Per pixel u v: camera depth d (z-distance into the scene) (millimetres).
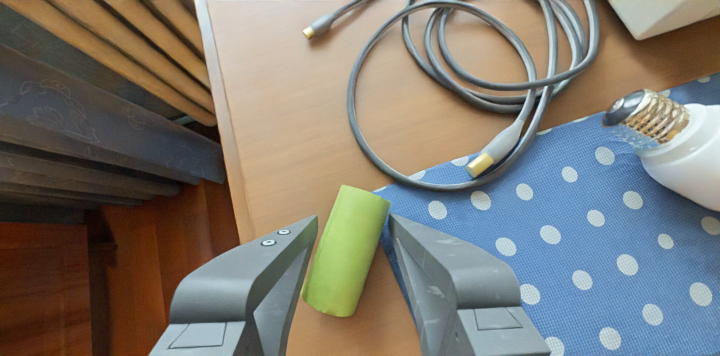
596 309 136
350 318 142
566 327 134
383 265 148
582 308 136
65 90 475
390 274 146
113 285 870
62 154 586
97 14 421
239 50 188
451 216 151
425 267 90
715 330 131
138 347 820
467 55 179
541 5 180
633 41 175
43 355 601
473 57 178
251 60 186
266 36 190
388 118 170
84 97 505
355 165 163
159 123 650
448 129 166
